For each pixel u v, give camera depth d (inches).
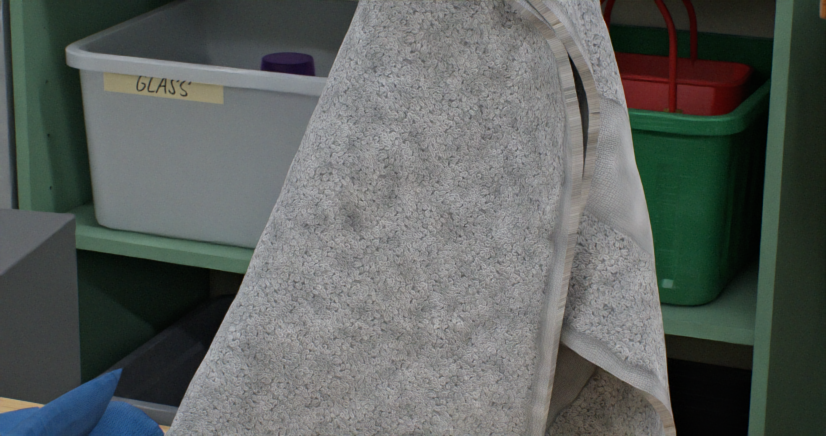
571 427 31.56
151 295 108.64
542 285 29.20
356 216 30.26
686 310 87.62
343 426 31.37
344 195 30.24
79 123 99.54
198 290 113.76
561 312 29.22
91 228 97.10
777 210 83.31
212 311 111.58
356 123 29.98
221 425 31.66
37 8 94.75
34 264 60.82
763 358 85.24
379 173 30.01
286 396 31.28
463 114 29.47
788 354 89.25
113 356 105.55
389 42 29.59
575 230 28.64
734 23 100.22
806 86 85.59
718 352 105.14
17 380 60.23
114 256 104.38
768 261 84.03
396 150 29.87
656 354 29.43
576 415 31.48
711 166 85.61
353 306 30.66
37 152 96.26
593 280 29.15
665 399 29.41
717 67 97.84
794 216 86.61
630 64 99.22
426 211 30.01
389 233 30.23
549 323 29.30
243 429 31.60
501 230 29.54
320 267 30.56
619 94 29.40
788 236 85.87
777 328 86.05
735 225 89.68
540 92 28.57
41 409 34.03
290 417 31.41
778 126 82.35
